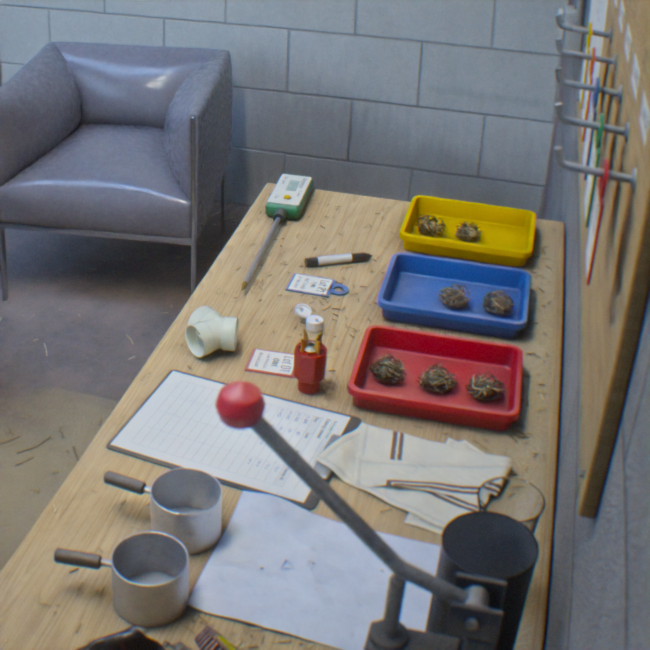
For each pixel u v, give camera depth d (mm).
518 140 3715
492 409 1537
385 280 1847
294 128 4024
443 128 3805
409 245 2022
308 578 1229
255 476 1414
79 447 2800
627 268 868
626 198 947
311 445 1474
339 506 790
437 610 1024
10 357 3219
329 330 1771
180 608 1175
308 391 1596
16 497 2608
